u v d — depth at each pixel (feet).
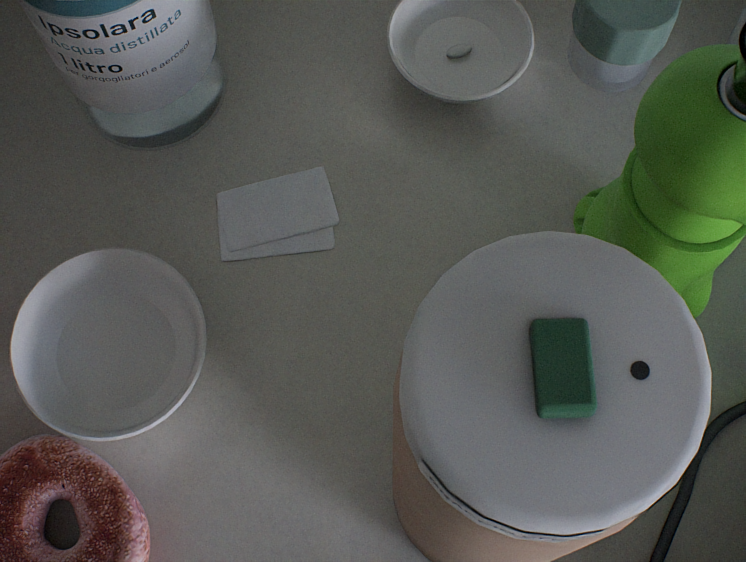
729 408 1.752
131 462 1.740
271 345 1.804
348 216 1.879
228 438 1.753
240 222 1.865
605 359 0.972
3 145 1.932
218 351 1.801
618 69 1.971
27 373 1.733
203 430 1.757
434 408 0.963
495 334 0.982
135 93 1.704
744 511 1.704
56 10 1.471
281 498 1.720
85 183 1.905
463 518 1.039
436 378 0.971
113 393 1.762
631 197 1.401
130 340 1.792
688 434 0.953
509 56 1.950
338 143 1.925
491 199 1.887
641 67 1.973
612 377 0.967
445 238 1.864
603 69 1.972
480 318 0.988
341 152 1.920
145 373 1.773
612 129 1.931
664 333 0.983
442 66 1.957
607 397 0.961
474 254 1.015
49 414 1.700
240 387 1.781
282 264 1.851
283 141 1.928
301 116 1.944
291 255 1.856
